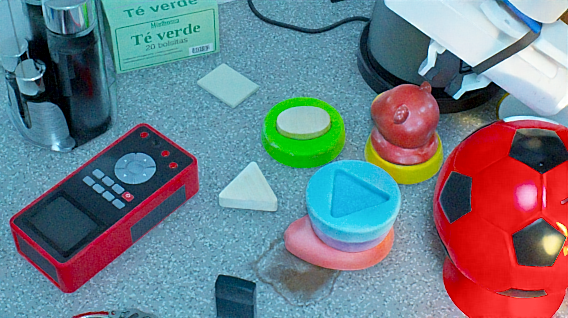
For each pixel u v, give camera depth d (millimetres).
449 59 1117
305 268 992
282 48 1247
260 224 1037
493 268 847
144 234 1026
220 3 1316
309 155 1082
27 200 1068
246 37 1265
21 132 1142
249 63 1228
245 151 1117
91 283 984
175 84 1202
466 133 1128
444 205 881
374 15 1171
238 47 1251
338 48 1245
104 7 1199
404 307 953
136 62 1215
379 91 1173
